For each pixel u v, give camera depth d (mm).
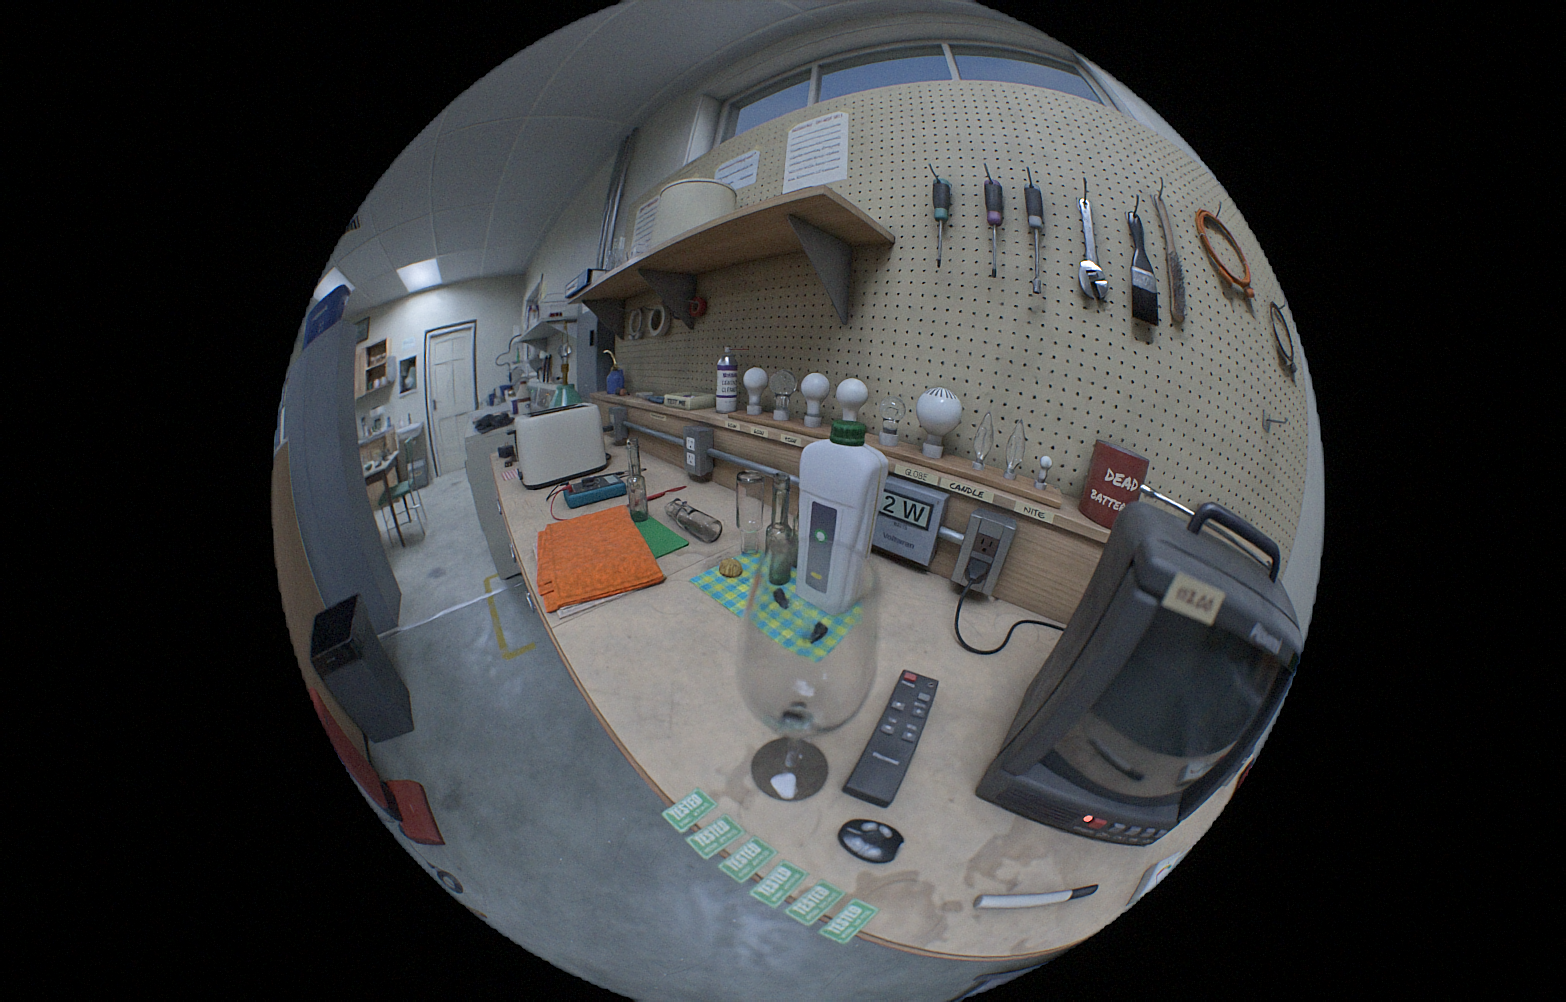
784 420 752
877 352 649
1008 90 205
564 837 504
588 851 493
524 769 678
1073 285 372
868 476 376
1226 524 105
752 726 291
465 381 2986
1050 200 323
